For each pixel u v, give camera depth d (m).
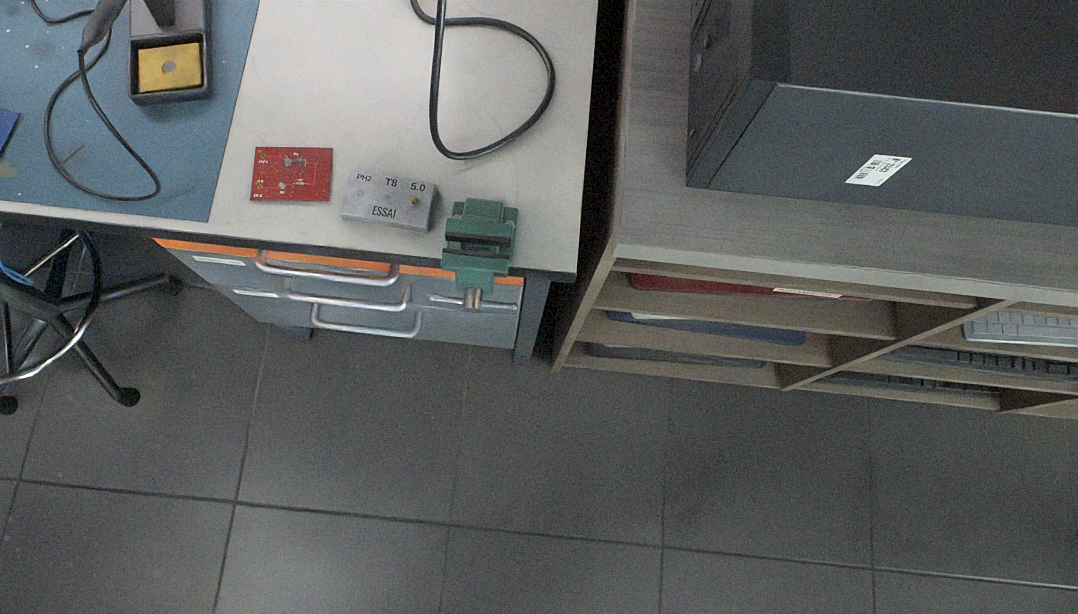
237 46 0.803
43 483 1.520
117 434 1.553
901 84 0.549
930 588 1.539
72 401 1.568
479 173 0.776
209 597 1.474
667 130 0.743
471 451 1.575
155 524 1.507
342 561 1.503
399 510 1.535
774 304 1.113
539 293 1.066
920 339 1.076
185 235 0.752
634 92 0.754
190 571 1.485
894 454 1.613
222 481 1.536
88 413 1.562
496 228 0.678
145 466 1.538
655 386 1.632
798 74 0.547
